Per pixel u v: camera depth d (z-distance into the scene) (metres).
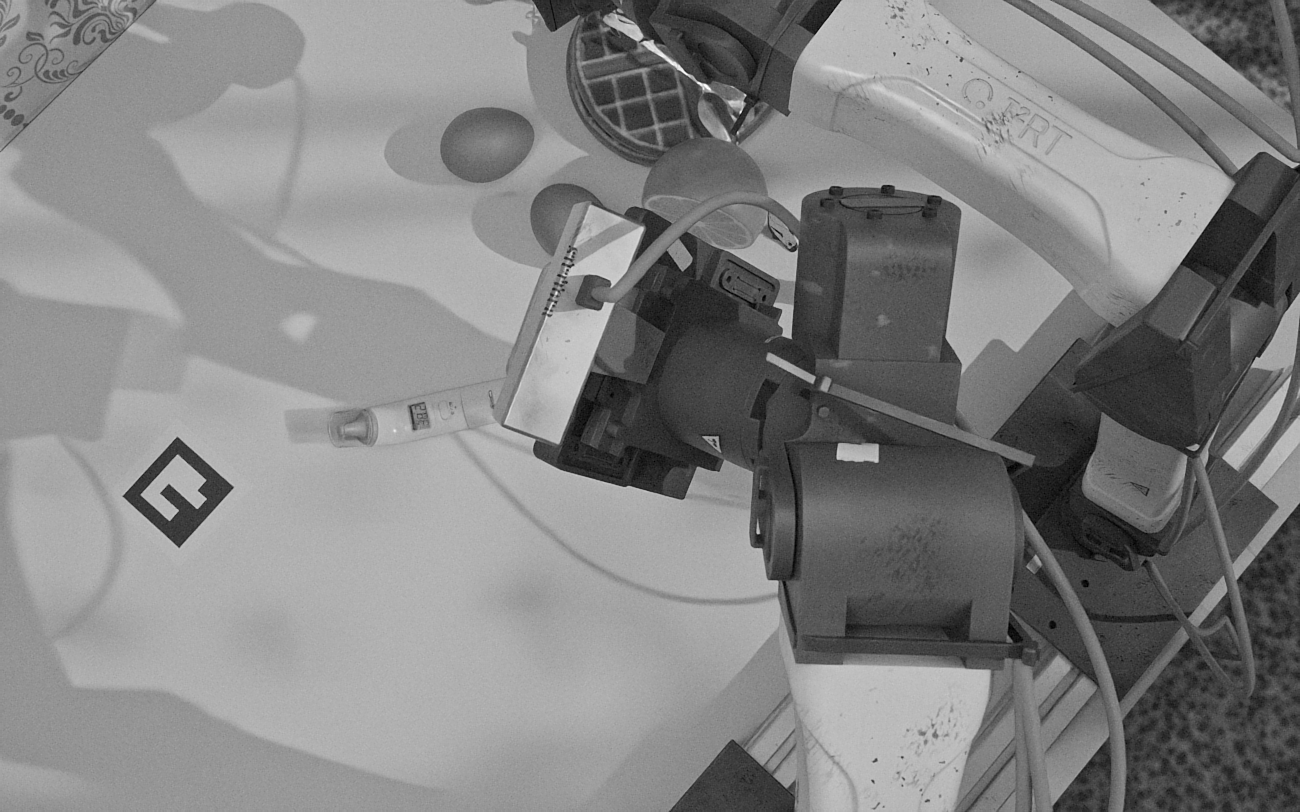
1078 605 0.444
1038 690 0.900
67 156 1.005
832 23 0.516
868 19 0.515
